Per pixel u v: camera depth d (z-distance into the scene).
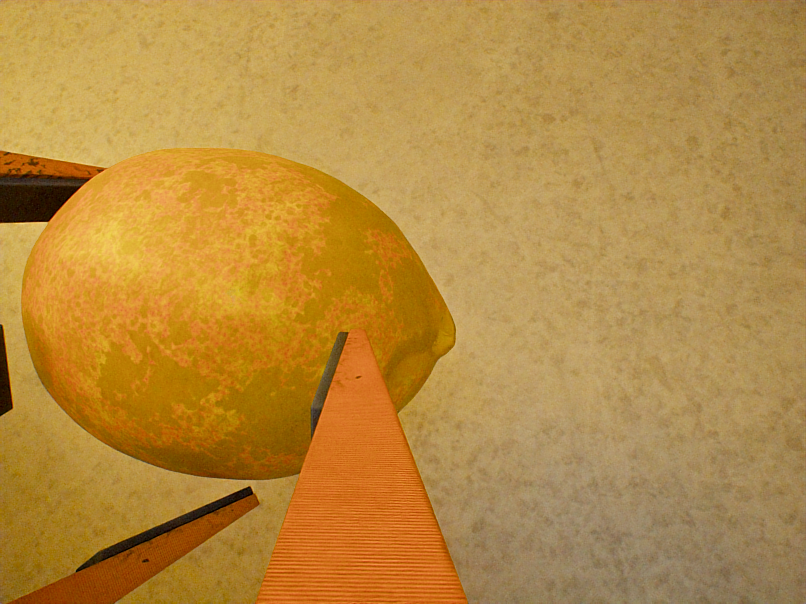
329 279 0.107
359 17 0.285
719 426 0.216
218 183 0.111
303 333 0.103
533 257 0.241
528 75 0.267
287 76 0.278
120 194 0.111
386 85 0.272
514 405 0.225
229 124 0.273
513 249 0.243
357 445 0.053
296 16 0.288
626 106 0.258
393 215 0.252
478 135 0.260
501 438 0.222
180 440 0.107
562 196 0.248
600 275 0.237
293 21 0.288
